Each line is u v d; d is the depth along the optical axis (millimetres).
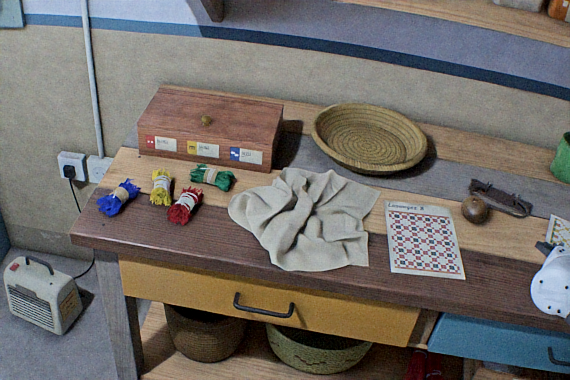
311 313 1207
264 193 1244
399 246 1163
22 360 1893
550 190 1307
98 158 1835
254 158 1298
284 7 1384
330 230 1192
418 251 1154
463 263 1134
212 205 1251
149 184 1289
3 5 1518
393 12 1323
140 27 1508
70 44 1589
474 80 1385
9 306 2052
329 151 1308
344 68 1459
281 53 1473
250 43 1474
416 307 1125
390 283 1096
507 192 1296
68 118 1773
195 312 1722
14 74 1700
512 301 1064
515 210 1252
